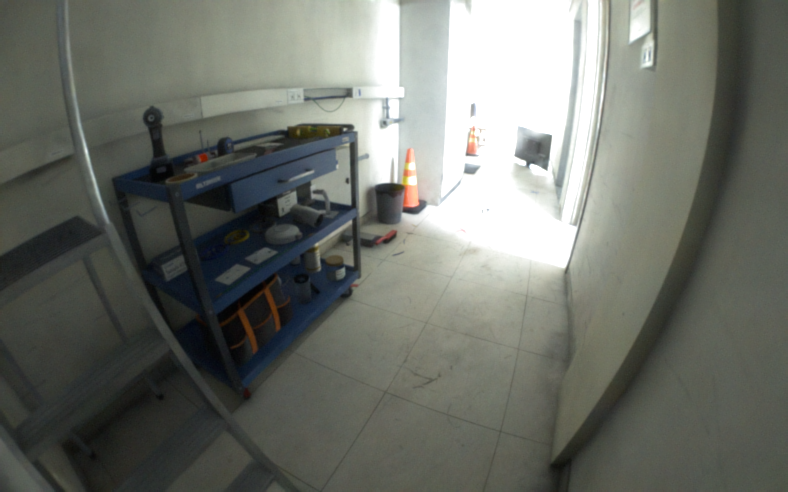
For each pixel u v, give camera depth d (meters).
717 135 0.329
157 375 1.096
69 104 0.342
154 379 1.083
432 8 2.109
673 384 0.405
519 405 1.066
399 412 1.071
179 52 0.889
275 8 1.199
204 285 0.777
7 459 0.253
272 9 1.187
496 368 1.239
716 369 0.292
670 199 0.496
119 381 0.409
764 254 0.227
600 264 1.133
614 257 0.966
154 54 0.806
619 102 1.064
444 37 2.190
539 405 1.056
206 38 0.964
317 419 1.038
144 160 0.909
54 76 0.523
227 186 0.816
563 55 4.107
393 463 0.894
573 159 2.362
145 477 0.428
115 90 0.729
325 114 1.780
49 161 0.572
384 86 2.327
